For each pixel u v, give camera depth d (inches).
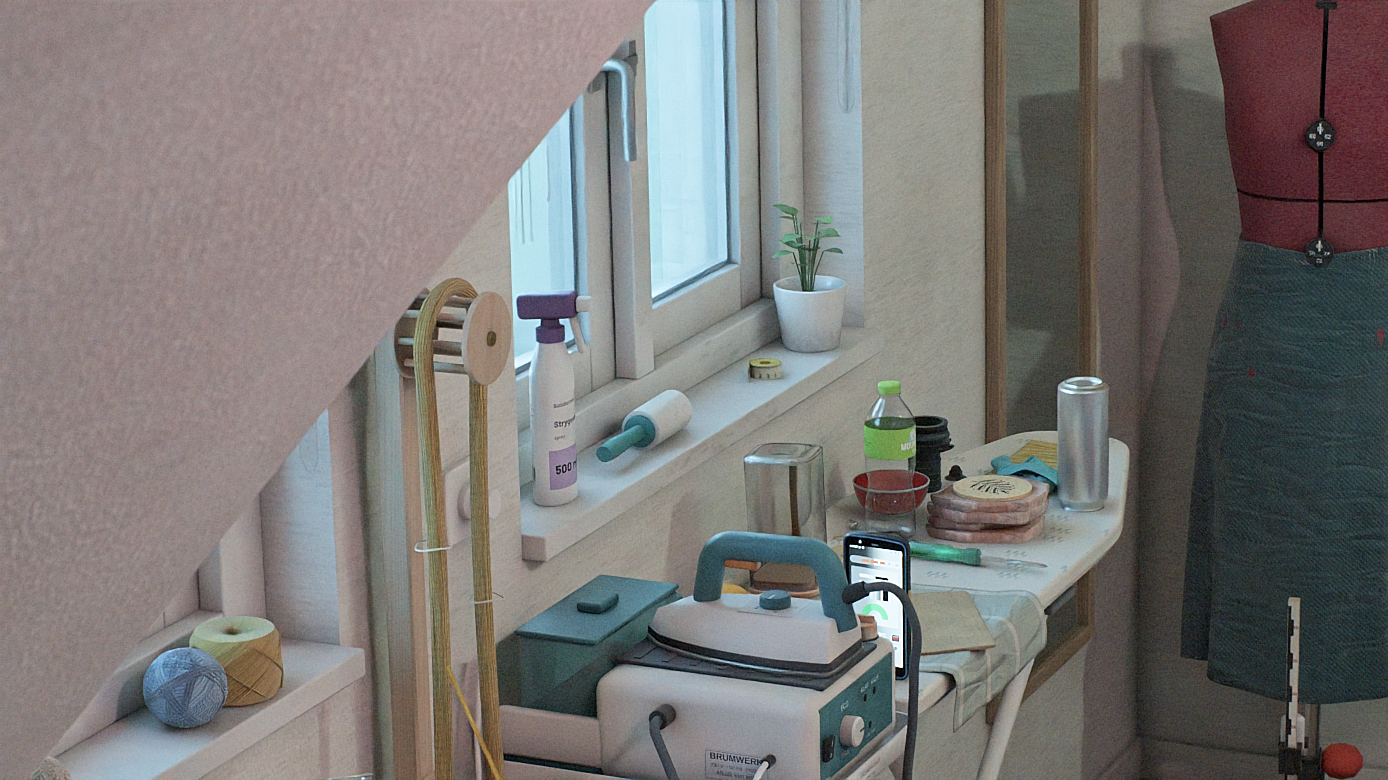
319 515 146.96
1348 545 218.90
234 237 71.67
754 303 193.45
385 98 72.19
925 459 190.45
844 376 194.24
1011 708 184.27
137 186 64.48
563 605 159.45
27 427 70.90
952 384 209.10
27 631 83.72
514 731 156.79
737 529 183.33
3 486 72.83
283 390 84.59
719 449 177.50
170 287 70.96
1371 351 216.10
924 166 201.94
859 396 196.42
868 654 156.42
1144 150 237.07
